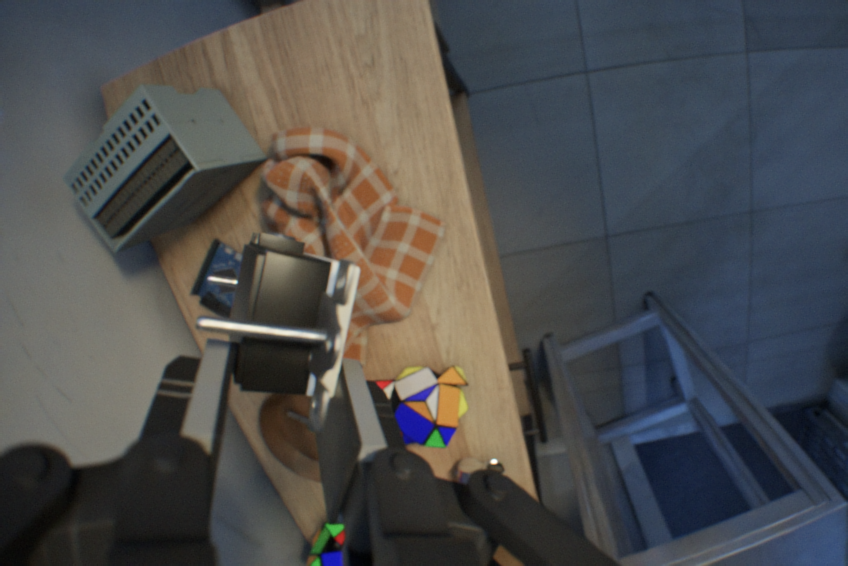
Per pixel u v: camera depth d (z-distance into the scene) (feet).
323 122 1.134
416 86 1.109
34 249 0.848
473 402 1.517
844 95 3.492
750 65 3.400
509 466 1.642
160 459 0.174
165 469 0.175
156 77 1.045
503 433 1.577
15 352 0.762
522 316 4.280
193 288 1.280
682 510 5.502
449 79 2.209
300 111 1.118
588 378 4.597
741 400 2.510
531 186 3.779
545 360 4.490
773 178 3.803
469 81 3.416
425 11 1.034
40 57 0.806
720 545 1.824
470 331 1.406
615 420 4.837
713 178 3.796
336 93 1.105
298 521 1.742
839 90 3.475
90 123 1.048
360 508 0.245
